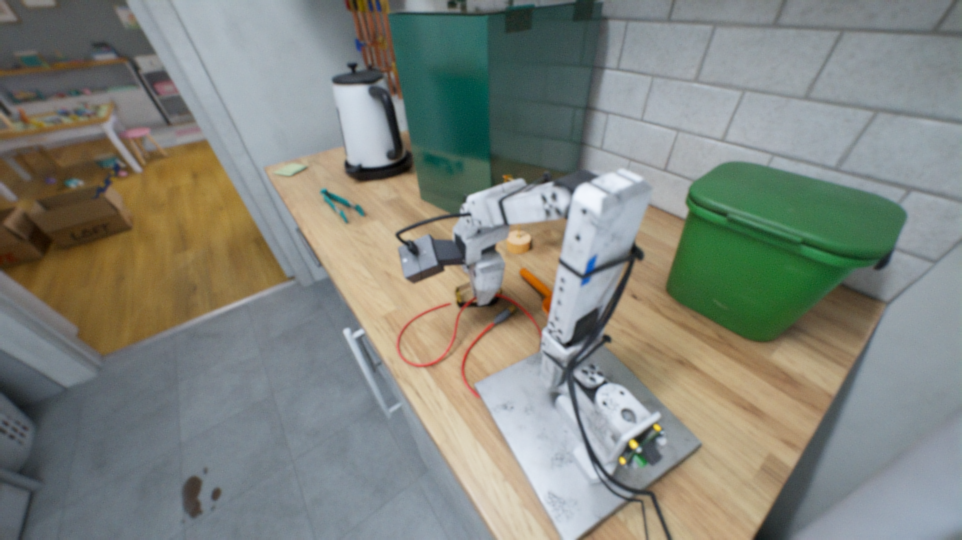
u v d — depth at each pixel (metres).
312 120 1.509
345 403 1.362
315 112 1.500
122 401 1.406
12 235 2.076
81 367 1.452
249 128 1.386
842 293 0.494
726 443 0.343
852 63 0.406
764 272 0.377
